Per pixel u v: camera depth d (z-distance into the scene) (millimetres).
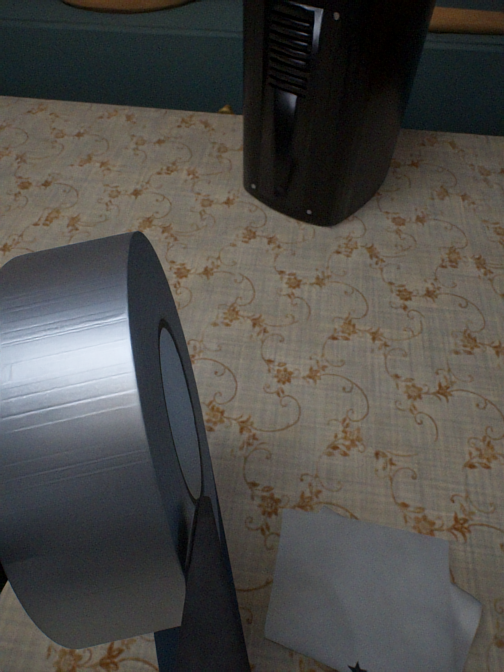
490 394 434
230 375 443
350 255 541
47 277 159
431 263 535
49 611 142
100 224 570
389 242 555
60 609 142
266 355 457
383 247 550
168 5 796
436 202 601
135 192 608
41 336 143
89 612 144
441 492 379
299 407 424
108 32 758
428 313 491
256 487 380
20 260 176
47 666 309
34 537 133
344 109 454
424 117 814
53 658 311
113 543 135
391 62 445
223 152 663
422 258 539
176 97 831
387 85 465
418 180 628
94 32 760
